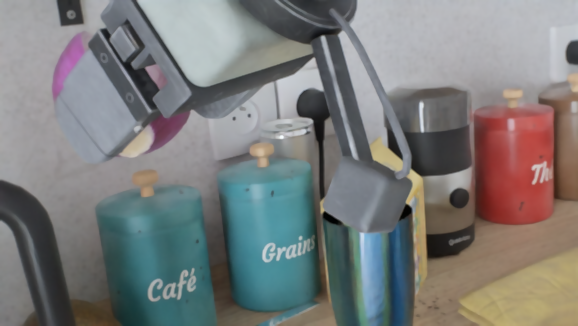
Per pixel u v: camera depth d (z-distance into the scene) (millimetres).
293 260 691
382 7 895
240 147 812
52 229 457
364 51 282
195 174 800
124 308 633
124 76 300
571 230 834
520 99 1052
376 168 284
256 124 825
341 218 284
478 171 884
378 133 925
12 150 695
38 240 448
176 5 278
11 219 440
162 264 616
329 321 671
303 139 758
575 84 929
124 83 302
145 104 299
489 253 791
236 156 812
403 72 930
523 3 1022
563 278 672
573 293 652
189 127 787
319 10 289
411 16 921
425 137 756
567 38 1067
